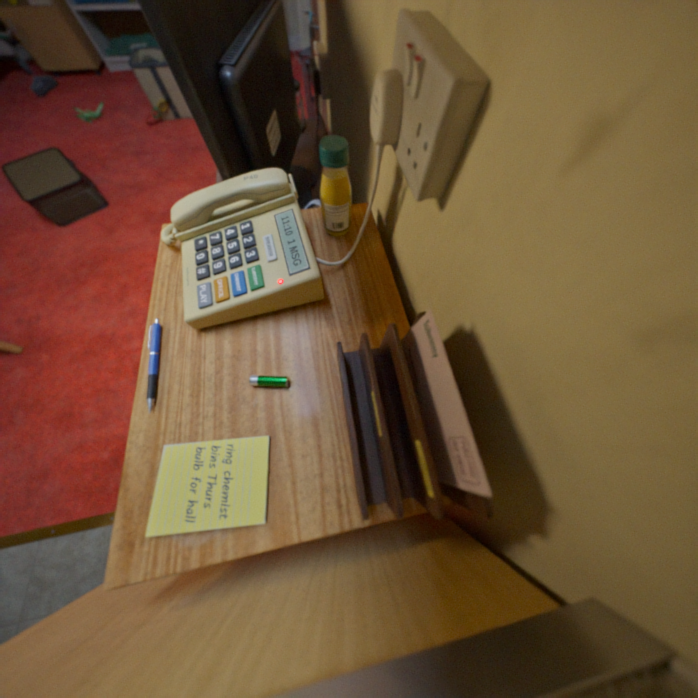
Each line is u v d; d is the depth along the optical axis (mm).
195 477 247
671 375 96
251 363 305
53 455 908
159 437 267
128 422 962
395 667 128
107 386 1017
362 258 380
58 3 1757
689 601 103
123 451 920
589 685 104
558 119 121
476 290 208
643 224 97
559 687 105
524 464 186
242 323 327
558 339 141
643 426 108
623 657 111
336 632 166
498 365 196
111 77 2073
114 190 1504
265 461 254
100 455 912
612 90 99
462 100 163
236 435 270
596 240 114
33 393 997
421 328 226
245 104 388
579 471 142
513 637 131
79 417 964
